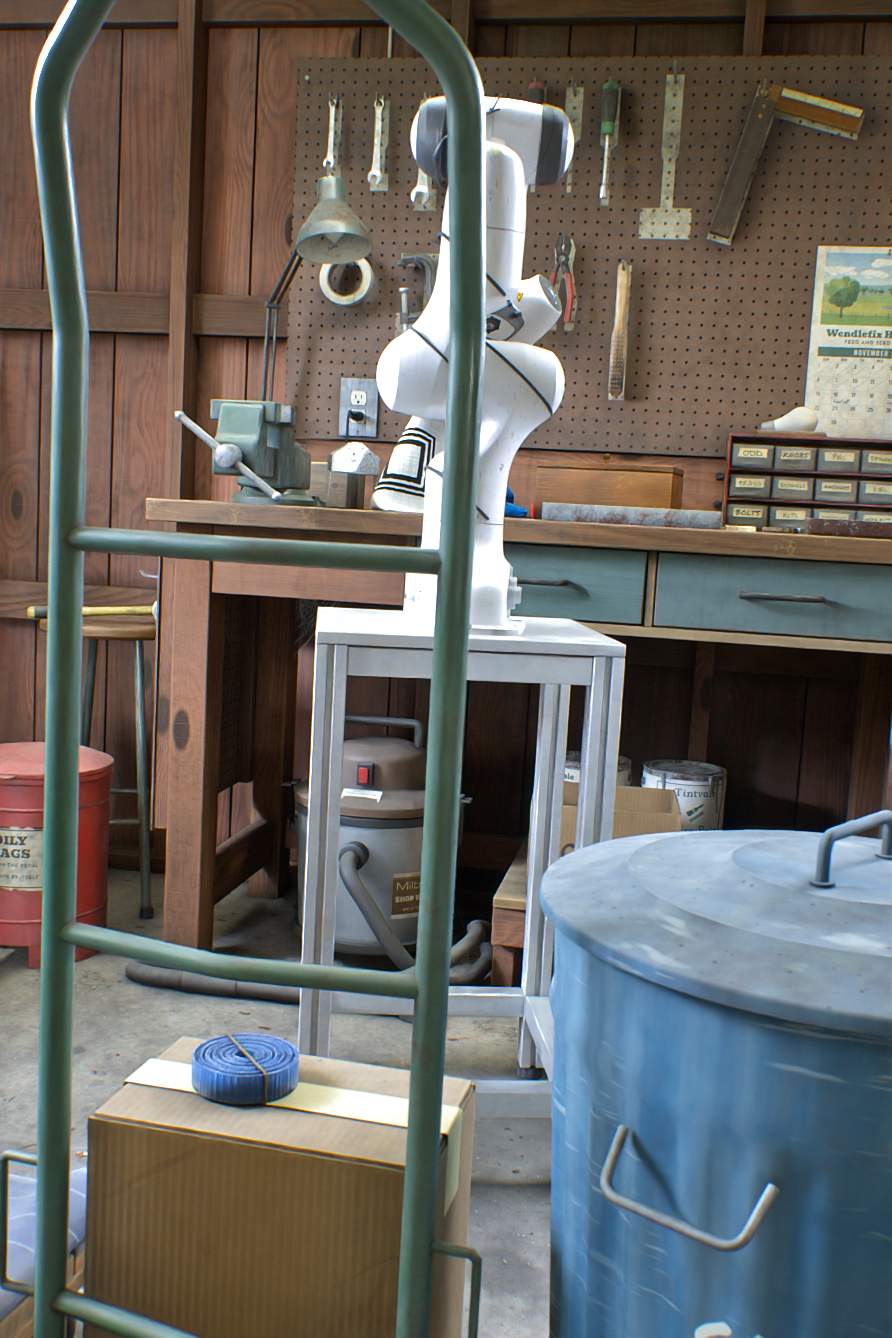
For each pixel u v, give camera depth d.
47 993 1.013
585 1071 0.940
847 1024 0.784
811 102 2.635
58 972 1.011
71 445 0.965
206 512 2.353
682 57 2.698
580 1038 0.939
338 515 2.311
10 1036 2.158
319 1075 1.150
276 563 0.914
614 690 1.678
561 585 2.262
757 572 2.236
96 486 3.157
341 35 2.944
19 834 2.430
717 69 2.689
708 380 2.756
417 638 1.647
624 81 2.724
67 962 1.014
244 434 2.198
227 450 2.152
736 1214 0.846
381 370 1.764
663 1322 0.892
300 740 3.135
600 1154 0.927
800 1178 0.822
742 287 2.725
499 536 1.804
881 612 2.206
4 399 3.177
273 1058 1.116
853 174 2.663
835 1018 0.786
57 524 0.971
